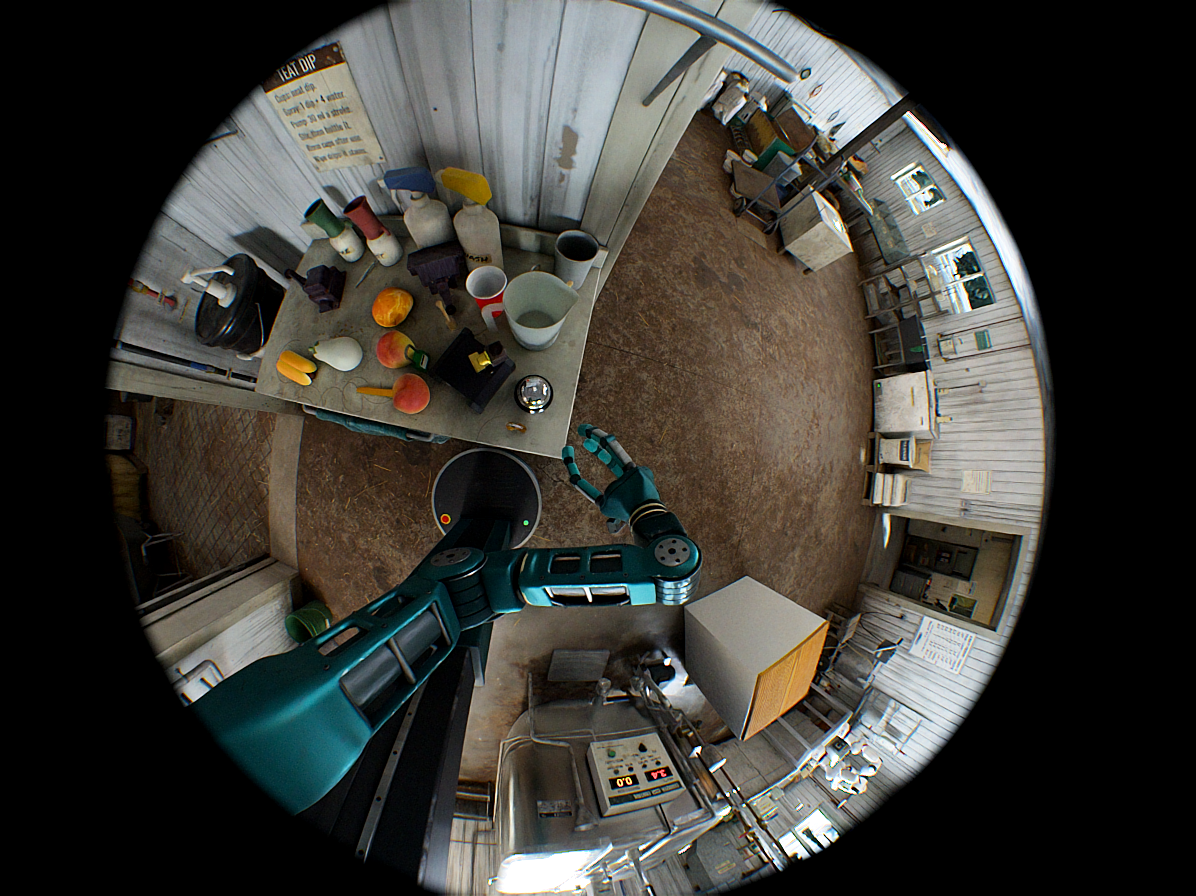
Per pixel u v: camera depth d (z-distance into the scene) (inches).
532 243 20.35
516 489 44.97
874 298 82.89
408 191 14.12
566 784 23.13
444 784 4.47
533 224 18.77
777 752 49.35
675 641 61.39
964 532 56.40
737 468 65.76
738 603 55.73
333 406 17.77
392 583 47.84
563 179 13.73
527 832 12.97
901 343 71.59
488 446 53.55
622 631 58.32
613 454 14.34
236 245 12.70
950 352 50.58
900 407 71.33
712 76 4.61
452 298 20.14
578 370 22.19
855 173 73.65
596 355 58.54
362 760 3.84
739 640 43.29
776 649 36.51
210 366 16.39
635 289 61.08
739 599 57.15
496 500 44.23
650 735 32.66
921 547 92.87
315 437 44.92
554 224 18.60
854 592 85.43
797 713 68.50
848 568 82.12
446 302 18.91
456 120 8.52
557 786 22.52
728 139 77.65
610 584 9.36
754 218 73.90
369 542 47.21
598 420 58.25
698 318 64.59
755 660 36.18
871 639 65.29
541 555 11.33
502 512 44.37
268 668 2.45
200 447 32.97
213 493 34.31
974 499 36.38
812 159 91.54
